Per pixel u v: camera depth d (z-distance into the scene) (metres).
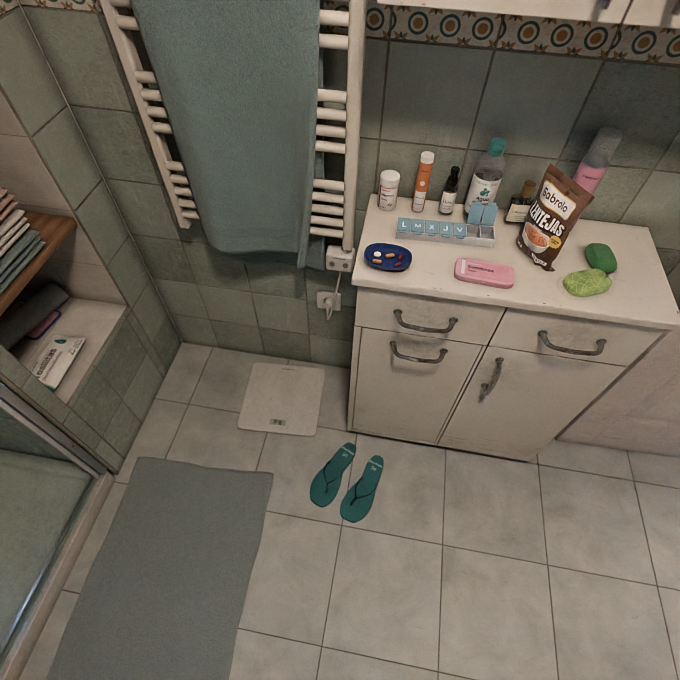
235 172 1.012
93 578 1.329
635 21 0.584
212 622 1.270
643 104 0.838
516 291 0.908
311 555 1.385
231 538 1.406
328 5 0.799
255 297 1.528
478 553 1.397
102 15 0.880
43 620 1.253
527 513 1.473
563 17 0.594
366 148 1.009
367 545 1.405
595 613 1.305
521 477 1.546
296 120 0.883
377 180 1.072
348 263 1.206
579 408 1.191
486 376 1.146
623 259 0.972
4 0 0.858
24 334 1.335
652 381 1.244
